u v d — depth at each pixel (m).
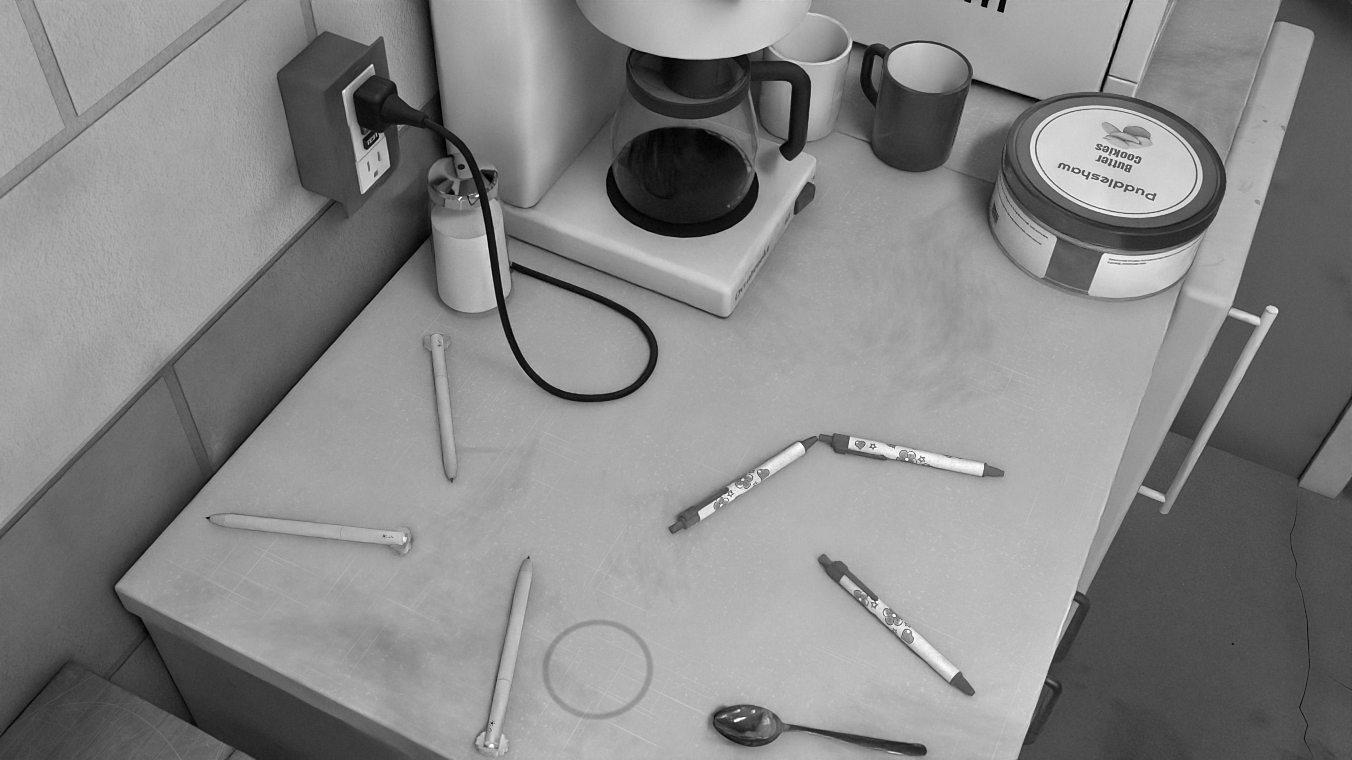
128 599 0.936
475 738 0.870
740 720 0.881
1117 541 2.071
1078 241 1.107
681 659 0.912
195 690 1.043
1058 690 1.045
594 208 1.140
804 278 1.151
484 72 1.039
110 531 0.923
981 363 1.095
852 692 0.901
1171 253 1.114
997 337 1.114
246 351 0.994
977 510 1.000
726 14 0.930
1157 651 1.949
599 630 0.924
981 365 1.094
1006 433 1.049
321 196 1.010
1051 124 1.172
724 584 0.951
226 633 0.913
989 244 1.186
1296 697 1.909
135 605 0.938
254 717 1.022
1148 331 1.125
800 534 0.981
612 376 1.072
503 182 1.119
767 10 0.942
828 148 1.263
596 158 1.181
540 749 0.867
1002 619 0.941
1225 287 1.281
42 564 0.870
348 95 0.910
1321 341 1.961
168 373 0.920
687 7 0.922
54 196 0.763
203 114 0.854
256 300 0.982
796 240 1.181
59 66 0.732
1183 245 1.112
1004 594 0.954
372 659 0.904
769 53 1.210
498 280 0.984
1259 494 2.138
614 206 1.140
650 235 1.121
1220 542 2.076
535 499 0.993
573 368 1.076
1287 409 2.074
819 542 0.977
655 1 0.924
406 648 0.910
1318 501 2.133
